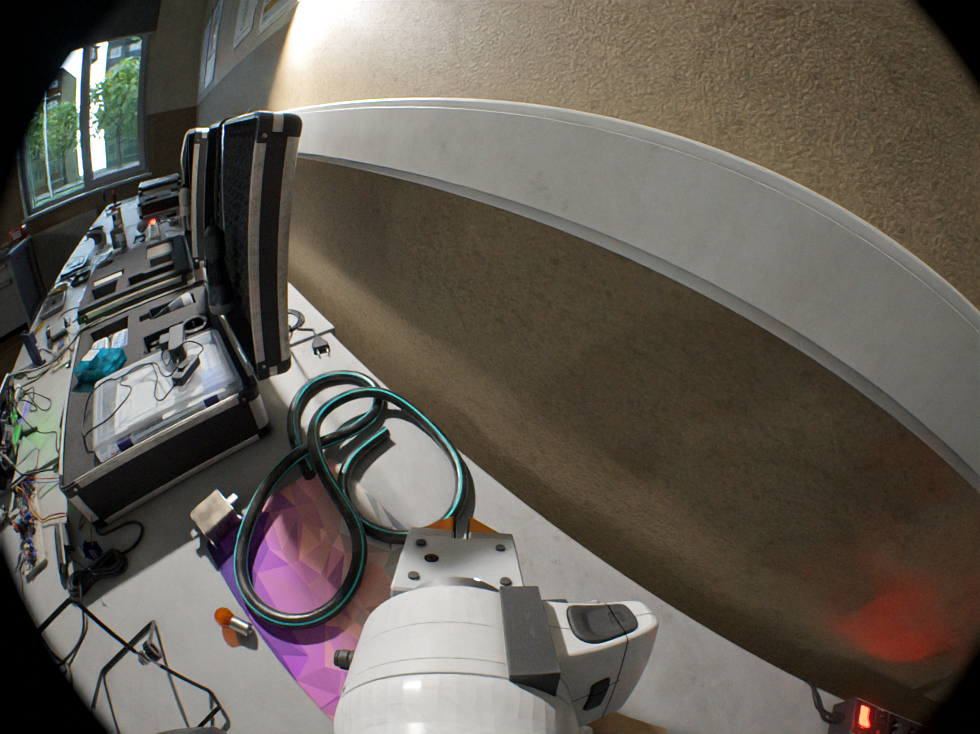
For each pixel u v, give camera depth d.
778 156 0.193
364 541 0.339
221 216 0.500
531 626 0.102
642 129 0.211
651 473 0.384
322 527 0.359
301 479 0.401
